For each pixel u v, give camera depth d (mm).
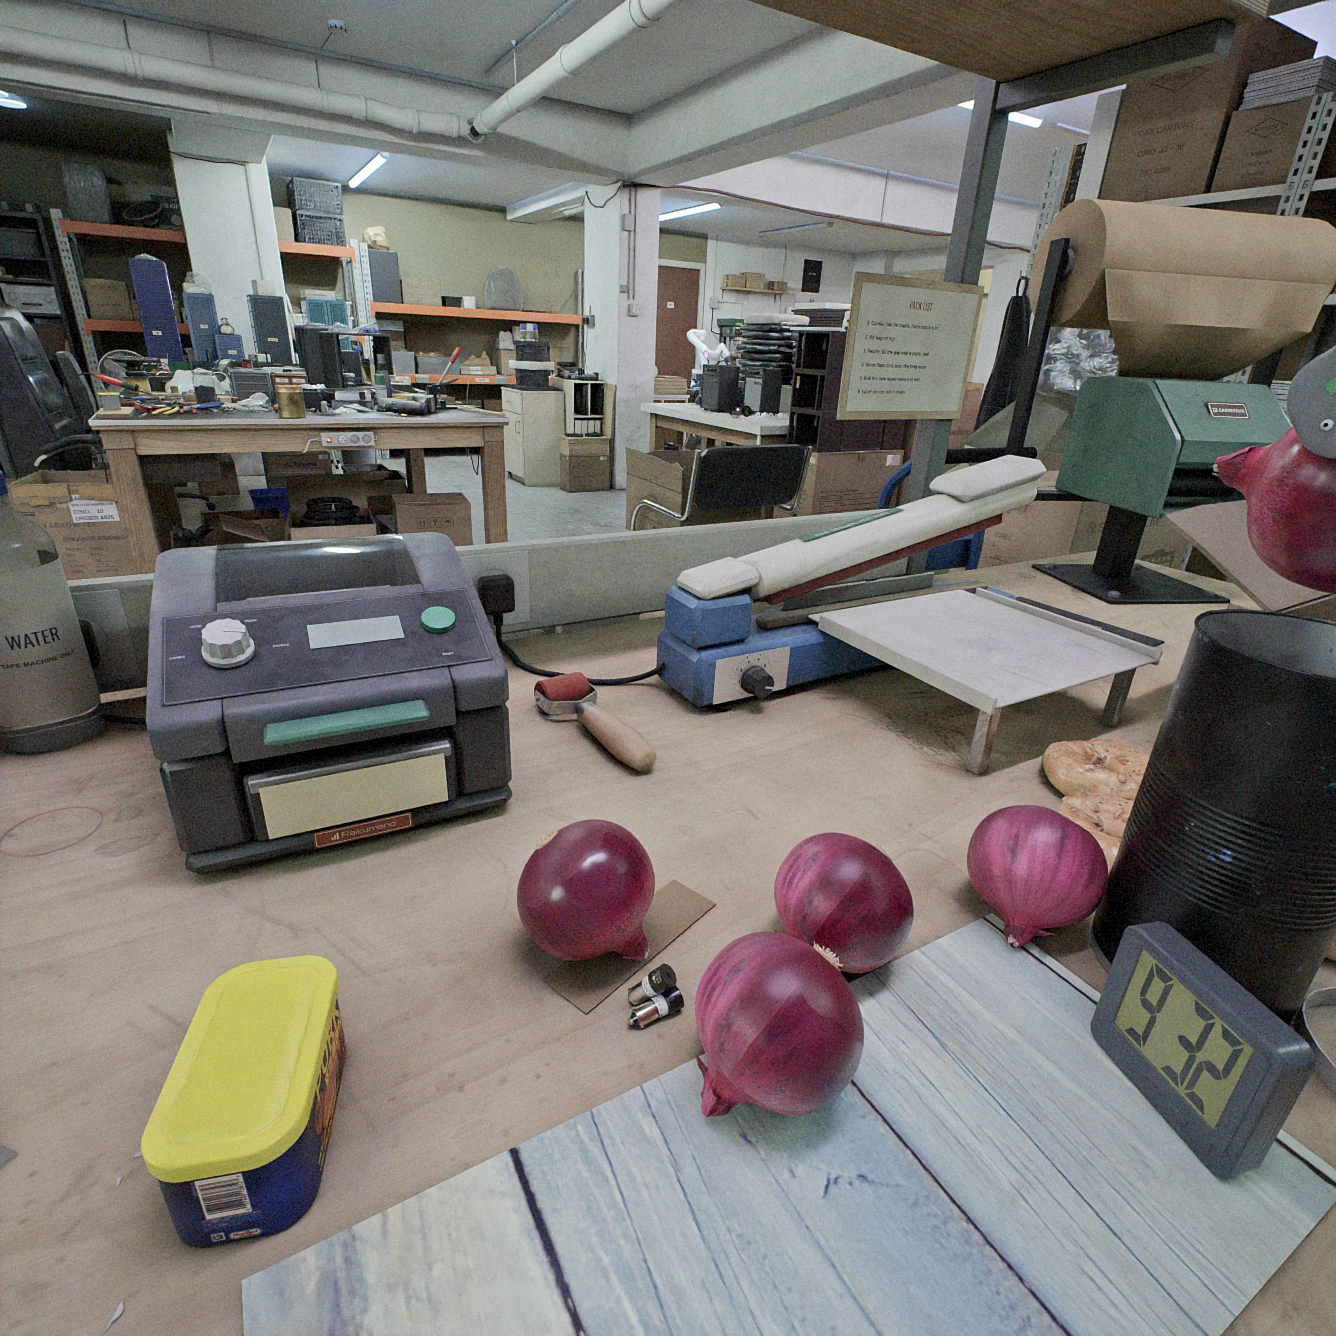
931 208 7028
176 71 4022
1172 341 1014
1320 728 318
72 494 3090
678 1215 291
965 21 737
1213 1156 314
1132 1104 344
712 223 8139
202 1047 296
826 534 726
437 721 477
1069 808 529
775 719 689
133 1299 260
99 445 3096
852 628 717
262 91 4229
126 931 416
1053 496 1148
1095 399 1091
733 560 698
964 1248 285
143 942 409
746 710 704
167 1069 341
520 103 4143
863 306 908
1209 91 2744
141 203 6048
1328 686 312
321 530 3354
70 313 6167
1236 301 999
